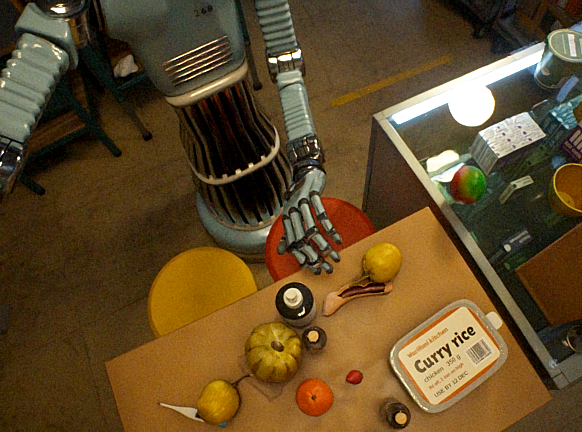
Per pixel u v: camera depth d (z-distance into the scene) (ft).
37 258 5.901
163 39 2.386
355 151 6.101
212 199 4.274
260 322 2.252
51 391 5.023
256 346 1.922
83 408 4.895
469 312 2.004
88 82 7.412
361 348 2.136
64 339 5.315
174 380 2.158
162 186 6.197
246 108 3.346
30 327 5.436
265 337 1.959
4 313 0.970
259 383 2.112
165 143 6.546
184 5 2.241
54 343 5.303
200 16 2.366
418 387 1.881
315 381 1.977
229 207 4.305
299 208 2.183
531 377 1.967
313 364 2.127
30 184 6.081
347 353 2.133
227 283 3.322
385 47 6.962
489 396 1.955
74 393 4.987
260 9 2.634
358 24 7.280
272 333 1.988
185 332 2.268
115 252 5.804
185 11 2.281
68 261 5.823
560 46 2.448
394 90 6.527
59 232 6.054
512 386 1.961
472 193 2.188
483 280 2.301
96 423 4.802
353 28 7.245
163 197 6.111
